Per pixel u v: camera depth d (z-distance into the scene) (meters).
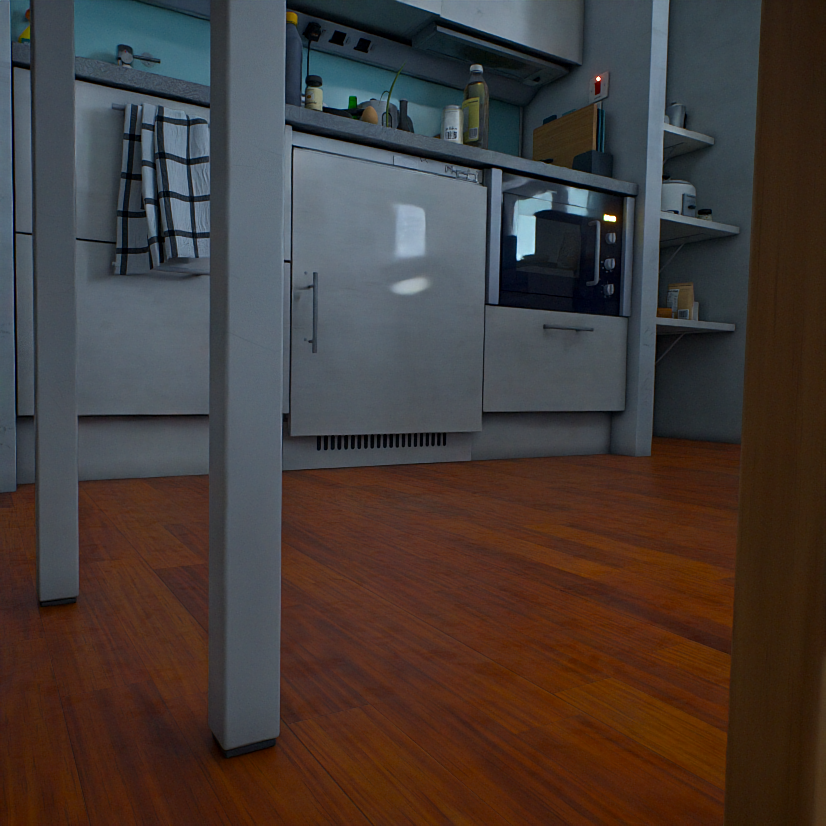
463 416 2.061
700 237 3.033
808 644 0.213
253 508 0.447
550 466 2.054
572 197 2.231
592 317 2.301
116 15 2.054
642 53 2.325
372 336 1.892
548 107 2.711
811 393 0.211
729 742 0.239
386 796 0.413
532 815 0.398
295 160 1.753
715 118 3.042
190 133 1.578
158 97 1.581
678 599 0.804
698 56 3.109
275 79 0.438
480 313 2.070
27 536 1.050
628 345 2.392
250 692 0.453
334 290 1.827
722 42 3.008
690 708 0.534
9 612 0.717
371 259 1.877
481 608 0.759
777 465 0.222
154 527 1.129
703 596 0.817
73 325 0.731
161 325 1.613
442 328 2.005
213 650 0.463
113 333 1.562
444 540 1.078
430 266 1.972
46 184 0.711
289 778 0.430
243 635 0.448
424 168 1.971
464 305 2.039
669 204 2.913
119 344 1.569
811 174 0.211
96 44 2.032
